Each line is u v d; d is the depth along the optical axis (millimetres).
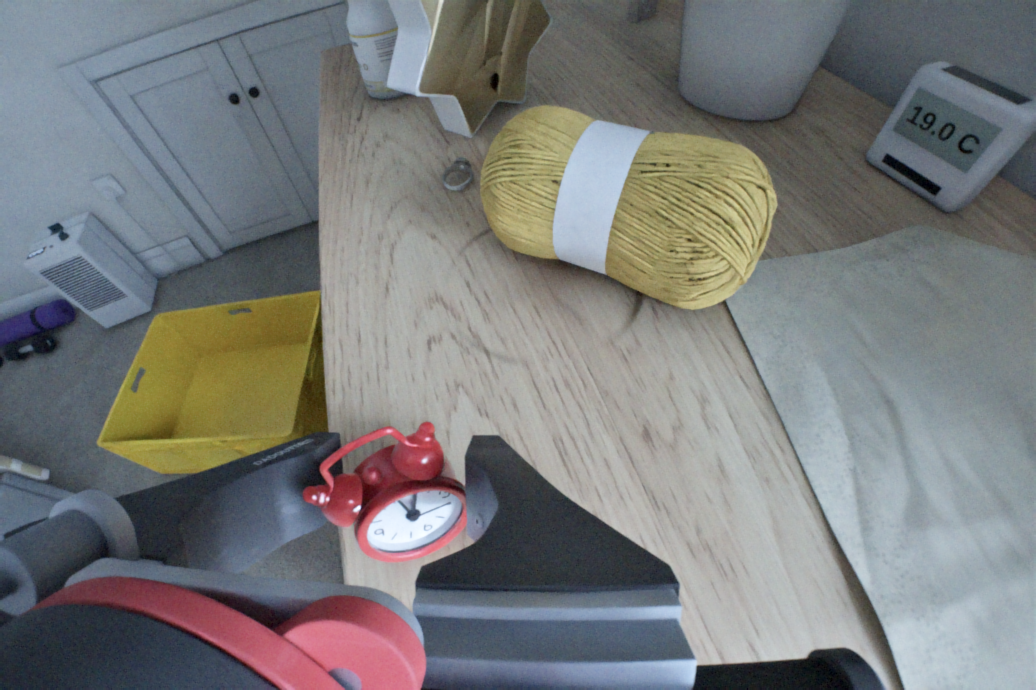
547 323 199
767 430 159
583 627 56
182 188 1500
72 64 1070
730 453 156
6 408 1426
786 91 260
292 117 1441
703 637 123
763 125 279
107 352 1528
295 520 120
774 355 175
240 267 1710
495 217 190
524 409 176
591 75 343
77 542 58
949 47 247
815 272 199
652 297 189
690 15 258
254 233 1760
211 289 1655
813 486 144
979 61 233
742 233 144
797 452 151
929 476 139
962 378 158
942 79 189
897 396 158
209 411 1305
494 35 264
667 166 156
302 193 1686
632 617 57
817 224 219
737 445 157
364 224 256
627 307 200
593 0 466
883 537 130
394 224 252
